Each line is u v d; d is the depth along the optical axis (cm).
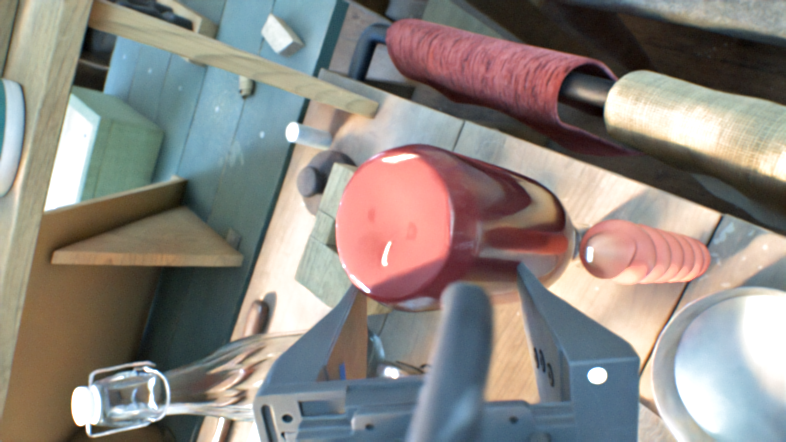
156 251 66.6
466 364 6.4
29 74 35.2
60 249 58.1
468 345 6.5
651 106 38.6
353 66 60.6
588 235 22.8
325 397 16.4
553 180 41.9
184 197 87.5
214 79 84.0
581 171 40.5
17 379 60.2
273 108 73.4
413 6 136.7
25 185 34.7
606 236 21.5
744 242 33.2
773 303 31.6
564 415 14.8
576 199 40.6
